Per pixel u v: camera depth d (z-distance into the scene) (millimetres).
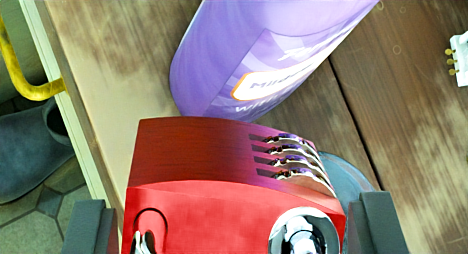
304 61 472
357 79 594
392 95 598
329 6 412
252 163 186
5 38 651
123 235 171
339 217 172
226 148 193
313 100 584
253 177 178
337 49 595
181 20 573
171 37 569
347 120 587
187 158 185
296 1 407
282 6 409
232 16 439
